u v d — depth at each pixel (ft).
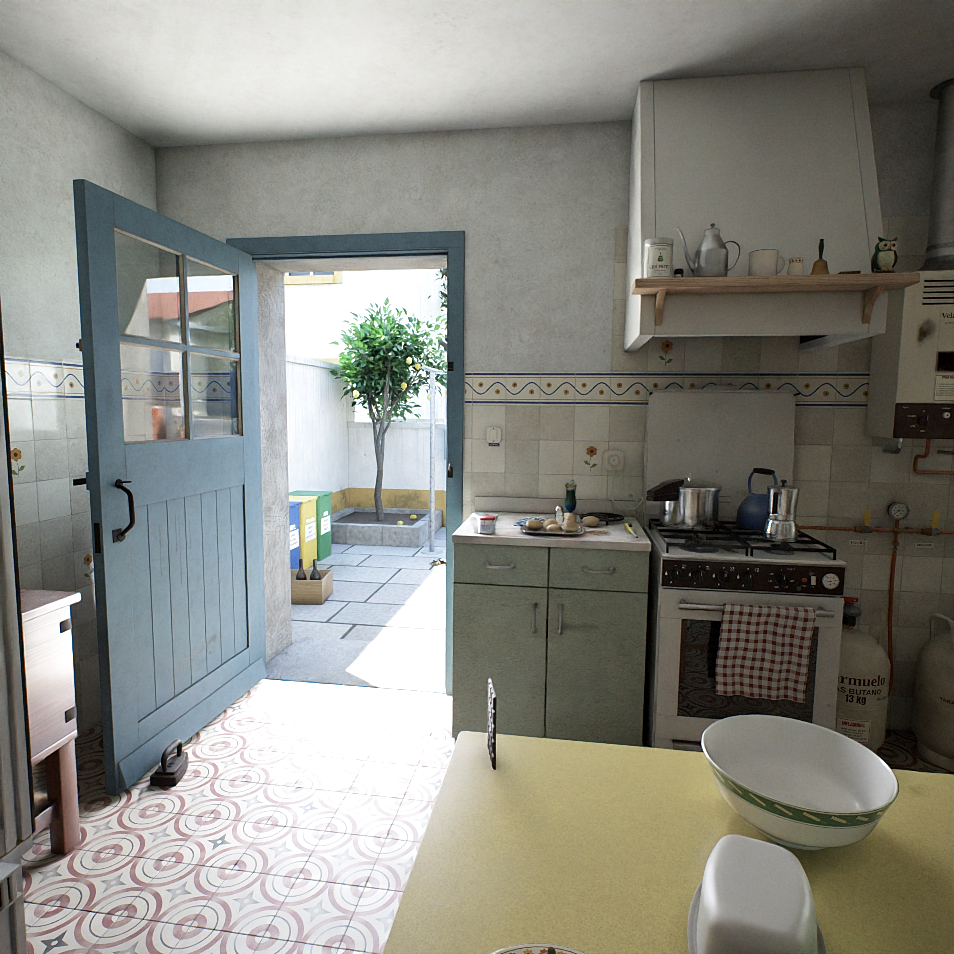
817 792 2.940
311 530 17.056
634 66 7.034
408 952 2.126
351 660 10.725
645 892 2.403
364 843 6.226
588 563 7.165
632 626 7.160
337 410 22.267
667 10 6.049
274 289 10.496
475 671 7.505
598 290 8.601
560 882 2.449
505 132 8.580
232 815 6.633
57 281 7.675
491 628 7.420
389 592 14.766
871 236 6.425
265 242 9.207
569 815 2.856
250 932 5.155
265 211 9.211
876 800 2.688
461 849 2.628
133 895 5.533
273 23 6.317
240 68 7.160
